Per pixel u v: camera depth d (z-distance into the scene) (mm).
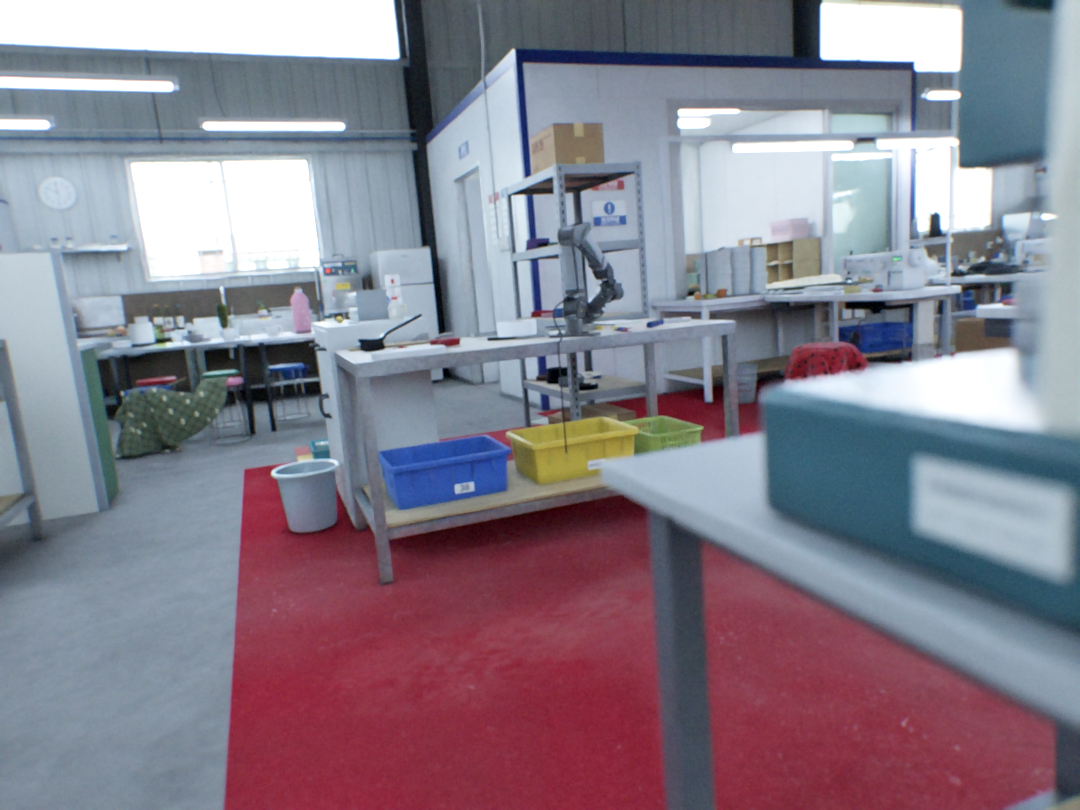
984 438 410
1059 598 383
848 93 6468
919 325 4567
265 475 4377
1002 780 1415
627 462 806
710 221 9697
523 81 5430
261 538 3207
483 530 3069
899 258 4512
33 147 7103
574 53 5542
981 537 418
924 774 1444
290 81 7891
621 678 1861
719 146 9315
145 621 2452
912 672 1792
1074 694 351
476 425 5420
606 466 806
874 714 1640
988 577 419
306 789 1543
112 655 2230
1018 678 377
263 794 1540
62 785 1635
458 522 2661
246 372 5737
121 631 2392
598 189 5745
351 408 3120
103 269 7499
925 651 474
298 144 7914
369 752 1647
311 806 1491
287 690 1938
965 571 432
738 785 1450
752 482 695
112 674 2112
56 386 3749
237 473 4496
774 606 2184
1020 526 396
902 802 1376
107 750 1749
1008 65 707
